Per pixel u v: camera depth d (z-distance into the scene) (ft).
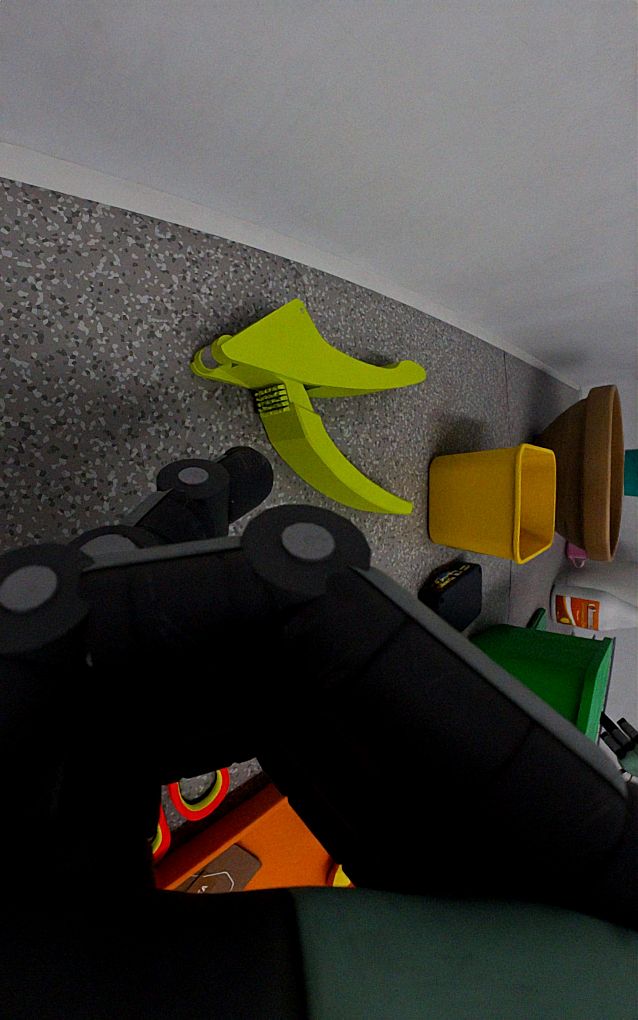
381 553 0.986
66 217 0.457
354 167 0.519
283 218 0.648
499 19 0.293
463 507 1.030
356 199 0.602
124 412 0.544
